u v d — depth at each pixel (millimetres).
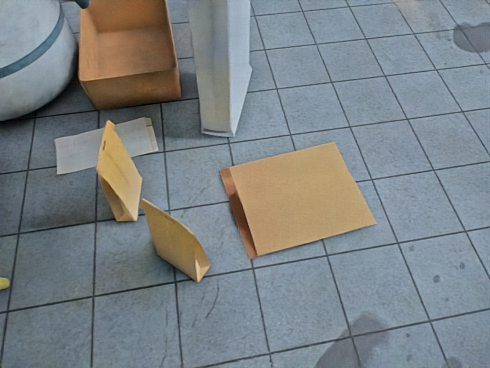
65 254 725
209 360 635
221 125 858
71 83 960
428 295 701
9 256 720
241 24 701
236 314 675
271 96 953
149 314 672
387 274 720
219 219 772
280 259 731
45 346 640
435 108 946
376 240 756
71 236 745
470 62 1038
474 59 1045
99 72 978
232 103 810
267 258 731
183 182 815
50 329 655
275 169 830
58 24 821
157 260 724
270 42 1061
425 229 772
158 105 928
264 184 801
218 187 811
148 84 871
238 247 741
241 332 660
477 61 1041
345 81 988
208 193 803
